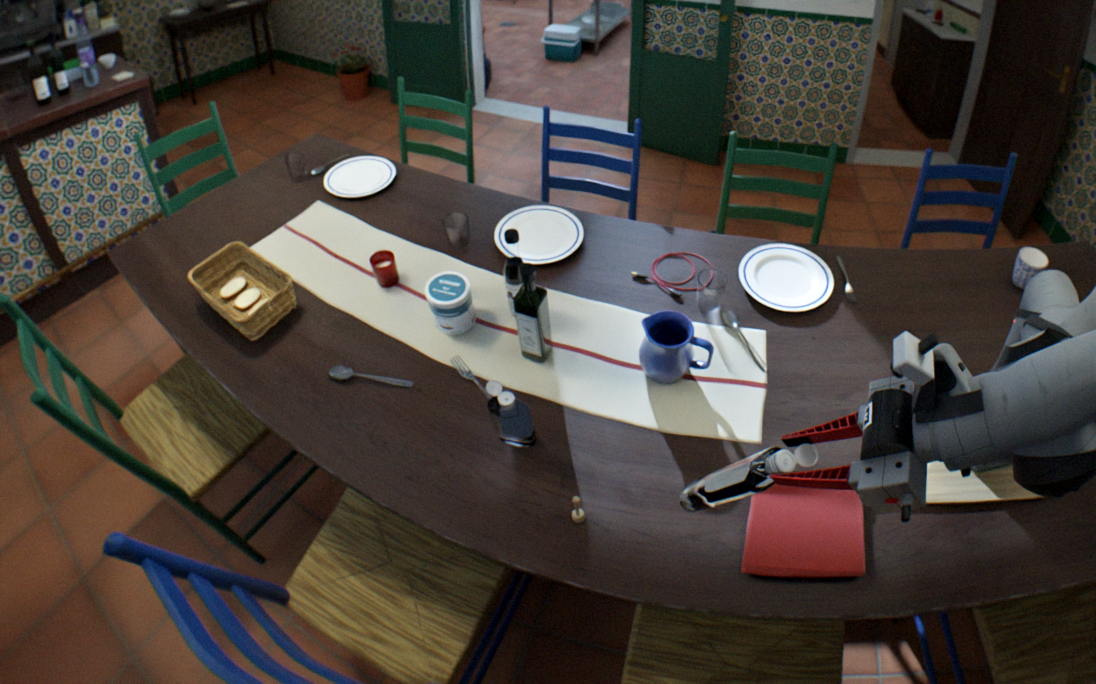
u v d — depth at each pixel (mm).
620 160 1646
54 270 763
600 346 856
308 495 667
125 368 718
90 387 362
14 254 605
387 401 624
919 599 250
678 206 2529
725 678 255
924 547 336
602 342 867
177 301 637
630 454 599
